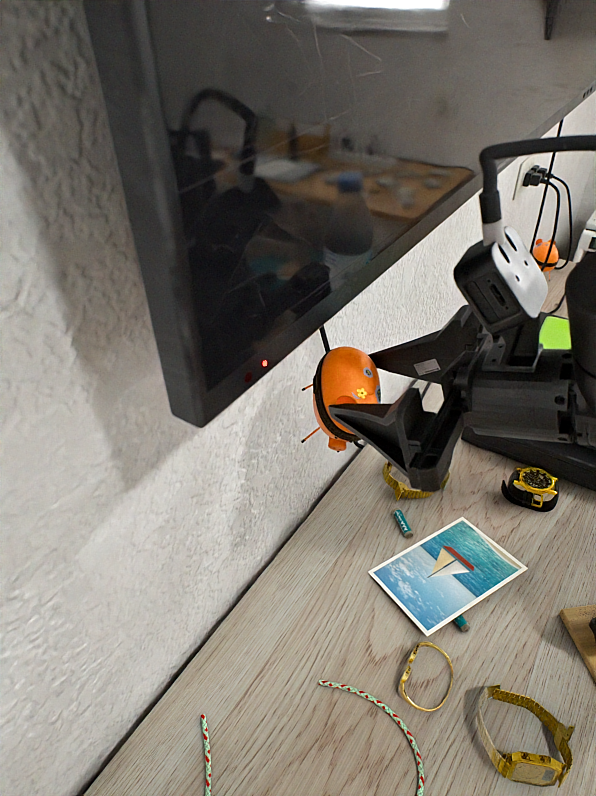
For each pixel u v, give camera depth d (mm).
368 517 709
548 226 1598
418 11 318
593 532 684
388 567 650
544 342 912
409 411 322
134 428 398
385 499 732
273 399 560
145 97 186
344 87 281
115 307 345
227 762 500
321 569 652
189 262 230
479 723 507
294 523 727
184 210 217
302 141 267
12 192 266
